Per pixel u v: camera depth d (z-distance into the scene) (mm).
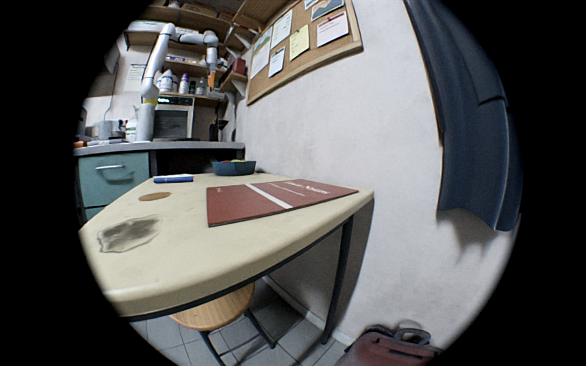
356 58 298
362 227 343
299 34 409
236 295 284
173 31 378
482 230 129
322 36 341
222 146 684
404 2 134
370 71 281
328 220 153
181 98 657
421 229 235
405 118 246
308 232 128
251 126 730
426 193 229
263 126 641
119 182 328
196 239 94
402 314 236
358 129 331
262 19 560
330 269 425
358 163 341
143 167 414
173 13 416
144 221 99
